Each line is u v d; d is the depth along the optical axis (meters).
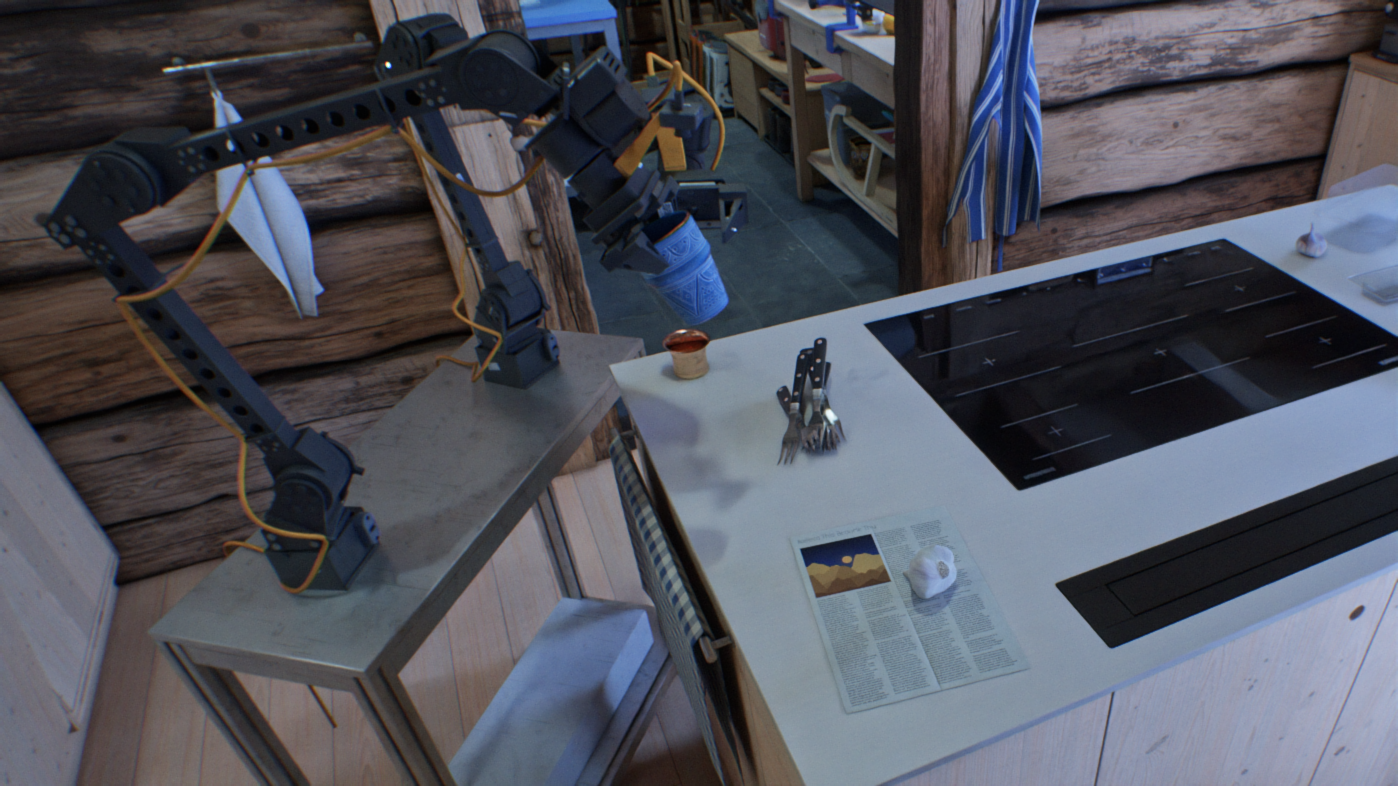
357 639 1.178
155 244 2.136
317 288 2.279
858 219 4.297
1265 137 3.395
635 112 0.929
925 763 0.963
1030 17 2.612
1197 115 3.205
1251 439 1.393
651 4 5.777
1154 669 1.058
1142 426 1.419
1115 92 3.100
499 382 1.635
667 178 1.053
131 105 1.956
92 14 1.874
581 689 1.889
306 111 0.905
